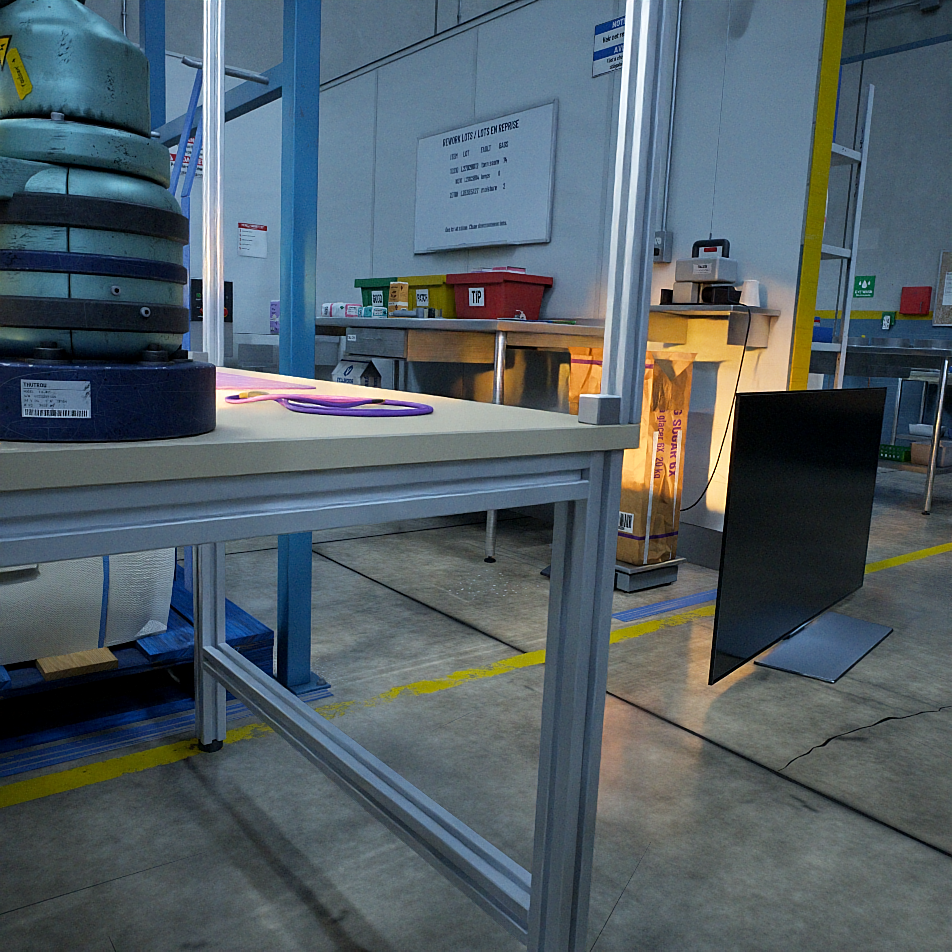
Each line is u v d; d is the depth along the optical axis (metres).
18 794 1.458
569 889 0.863
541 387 3.914
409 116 4.611
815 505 2.417
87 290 0.509
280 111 5.487
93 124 0.508
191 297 4.643
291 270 1.791
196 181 5.225
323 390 1.062
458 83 4.254
